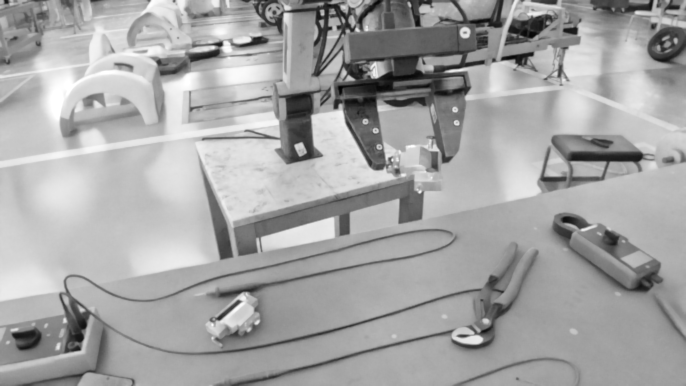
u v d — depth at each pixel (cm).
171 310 63.0
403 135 308.8
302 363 54.4
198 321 61.0
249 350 56.3
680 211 81.6
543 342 55.7
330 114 351.1
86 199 241.1
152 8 783.5
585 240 69.6
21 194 248.6
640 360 51.9
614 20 807.8
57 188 254.0
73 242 203.9
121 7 1336.4
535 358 53.1
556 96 381.4
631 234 75.7
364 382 51.7
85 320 56.6
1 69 592.3
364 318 60.9
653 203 84.6
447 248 74.5
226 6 1151.1
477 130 313.8
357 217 217.6
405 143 296.3
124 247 199.8
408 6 48.2
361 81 46.0
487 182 245.2
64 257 193.3
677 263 68.0
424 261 71.6
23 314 61.9
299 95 90.5
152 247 199.4
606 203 85.3
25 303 64.0
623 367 51.2
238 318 58.4
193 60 557.2
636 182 92.5
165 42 687.7
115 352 55.9
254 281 68.4
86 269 185.5
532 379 50.8
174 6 859.6
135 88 329.9
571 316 59.4
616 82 420.6
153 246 200.1
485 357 54.2
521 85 412.7
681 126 314.7
